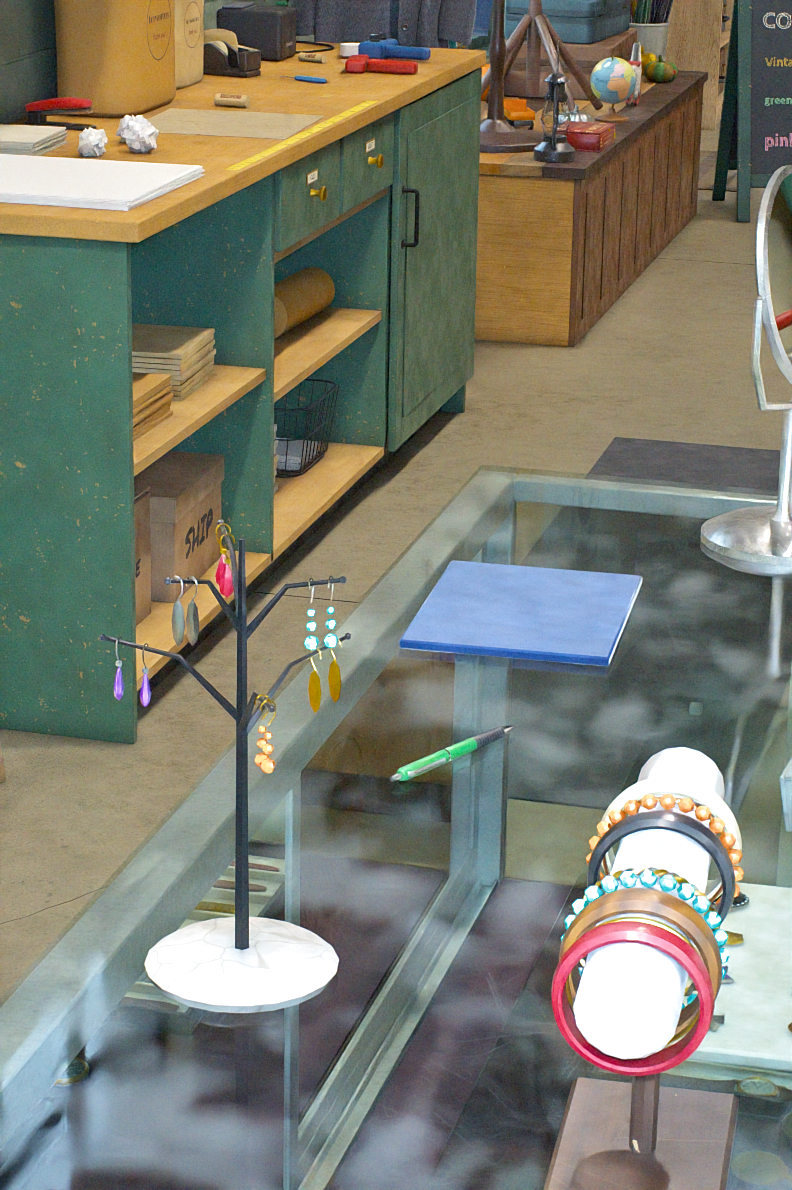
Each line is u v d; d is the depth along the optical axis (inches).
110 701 178.11
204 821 71.83
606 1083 56.85
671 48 446.25
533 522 229.31
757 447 254.16
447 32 260.65
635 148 318.88
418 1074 93.94
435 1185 86.88
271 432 202.22
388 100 221.87
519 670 193.31
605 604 88.20
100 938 64.90
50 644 178.00
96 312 169.96
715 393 274.15
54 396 172.48
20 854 161.26
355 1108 92.52
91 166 182.71
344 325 226.01
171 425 184.32
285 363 212.51
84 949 64.31
